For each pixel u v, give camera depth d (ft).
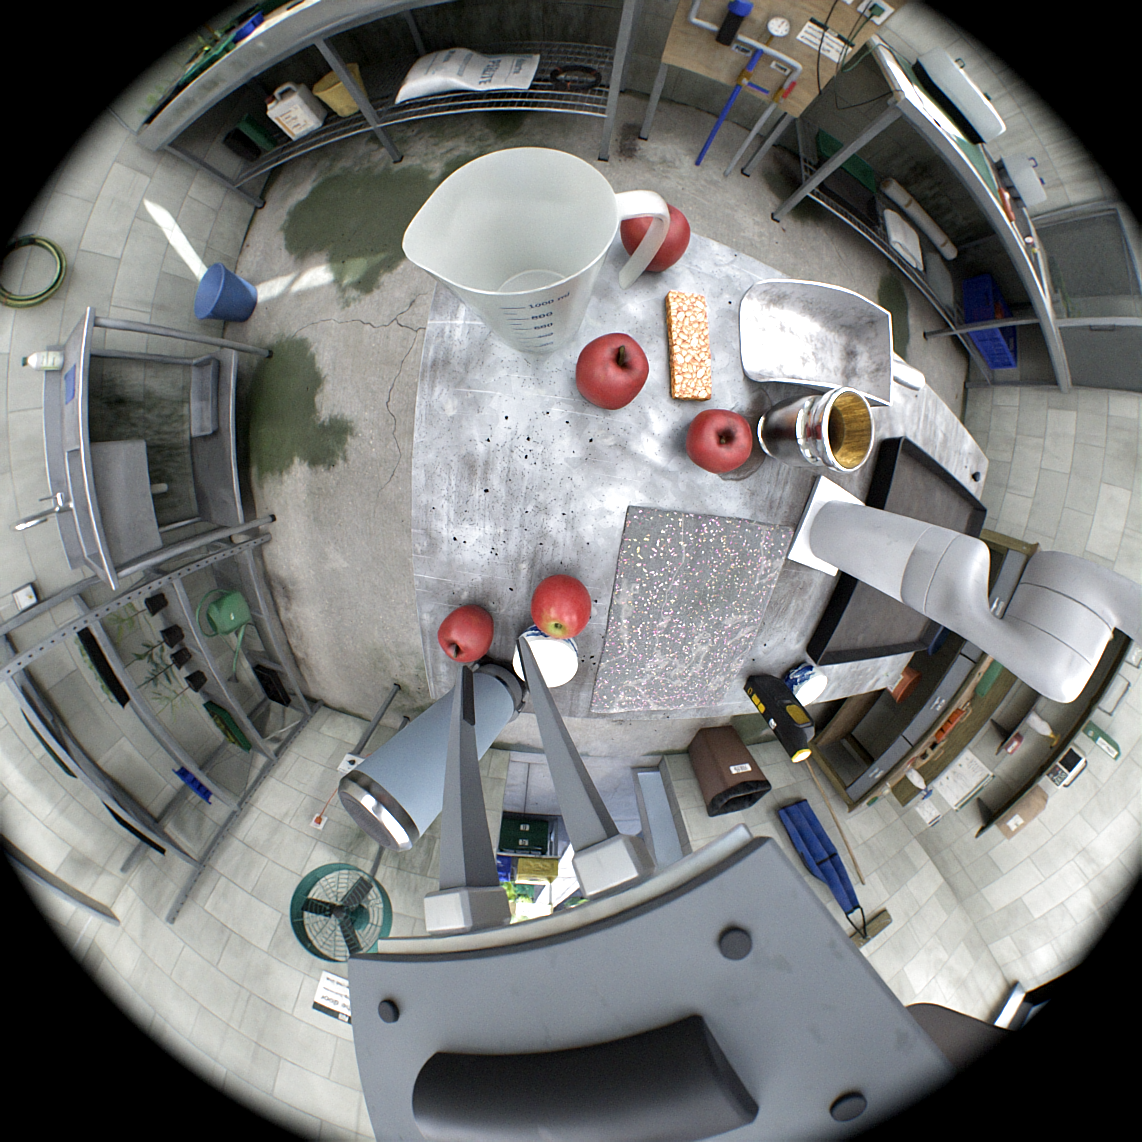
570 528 1.000
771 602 1.170
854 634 1.306
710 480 0.962
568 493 0.957
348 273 2.305
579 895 15.196
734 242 2.449
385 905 1.578
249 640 3.984
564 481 0.942
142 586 1.229
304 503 3.429
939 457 0.939
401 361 2.909
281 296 2.196
